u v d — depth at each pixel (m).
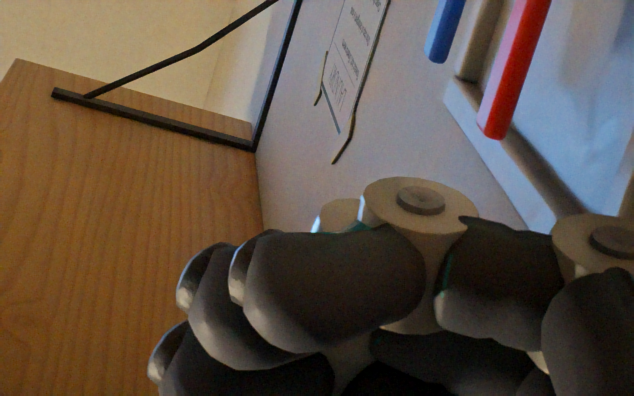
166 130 1.490
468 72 0.653
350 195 0.902
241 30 2.161
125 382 0.884
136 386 0.883
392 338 0.110
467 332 0.102
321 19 1.282
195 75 2.521
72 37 2.508
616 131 0.459
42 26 2.504
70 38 2.508
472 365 0.109
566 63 0.530
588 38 0.513
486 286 0.099
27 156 1.271
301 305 0.094
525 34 0.463
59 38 2.508
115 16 2.501
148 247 1.131
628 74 0.463
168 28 2.505
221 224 1.239
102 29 2.505
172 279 1.078
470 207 0.104
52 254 1.058
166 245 1.147
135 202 1.231
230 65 2.180
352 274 0.096
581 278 0.097
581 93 0.504
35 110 1.423
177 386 0.112
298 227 1.074
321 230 0.111
